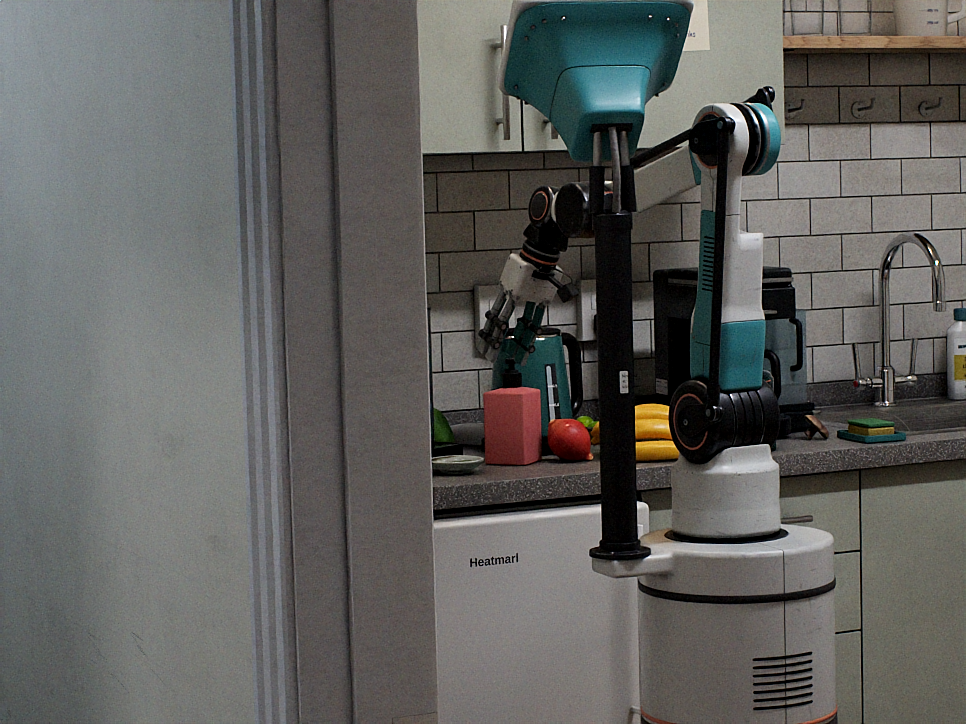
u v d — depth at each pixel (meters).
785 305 4.417
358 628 2.034
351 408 2.018
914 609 4.384
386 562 2.053
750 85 4.460
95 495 2.551
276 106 1.991
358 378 2.019
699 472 3.542
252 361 2.038
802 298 4.931
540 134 4.279
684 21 3.470
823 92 4.921
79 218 2.542
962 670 4.440
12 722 2.947
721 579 3.451
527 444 4.163
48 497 2.725
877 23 4.967
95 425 2.535
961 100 5.071
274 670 2.050
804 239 4.924
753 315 3.547
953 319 5.097
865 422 4.371
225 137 2.113
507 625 3.970
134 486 2.422
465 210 4.591
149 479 2.375
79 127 2.522
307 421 2.014
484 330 3.991
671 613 3.497
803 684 3.486
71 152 2.554
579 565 4.021
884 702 4.369
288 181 1.993
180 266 2.247
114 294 2.443
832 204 4.948
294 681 2.030
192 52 2.179
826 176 4.937
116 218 2.421
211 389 2.188
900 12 4.995
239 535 2.144
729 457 3.541
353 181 2.006
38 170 2.678
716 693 3.468
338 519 2.032
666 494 4.142
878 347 5.019
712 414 3.488
